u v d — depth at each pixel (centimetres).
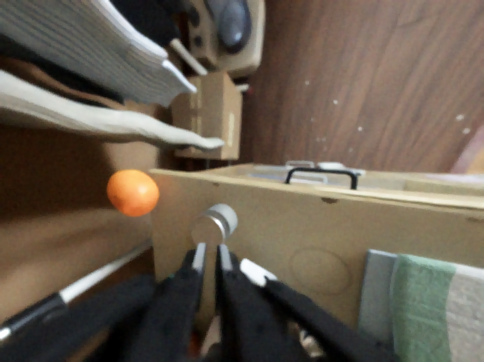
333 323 5.3
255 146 95.5
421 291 14.7
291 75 80.9
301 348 6.4
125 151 70.5
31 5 19.2
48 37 21.2
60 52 22.5
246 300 5.0
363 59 70.8
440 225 14.0
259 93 88.3
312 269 18.8
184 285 6.1
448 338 14.9
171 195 25.4
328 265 17.9
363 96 72.7
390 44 67.9
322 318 5.4
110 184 21.8
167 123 90.5
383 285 16.0
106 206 66.7
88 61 24.3
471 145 66.4
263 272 17.9
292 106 83.4
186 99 70.4
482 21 61.9
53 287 58.0
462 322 14.4
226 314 6.6
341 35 72.0
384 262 15.5
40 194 51.0
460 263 14.2
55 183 53.1
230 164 95.9
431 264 14.0
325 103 77.9
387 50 68.3
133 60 23.0
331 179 53.6
